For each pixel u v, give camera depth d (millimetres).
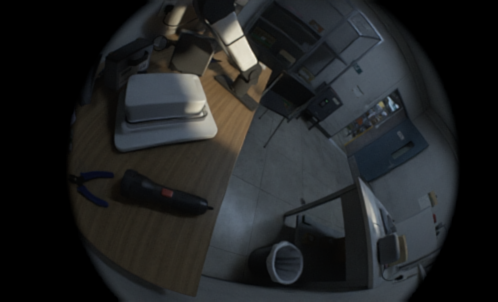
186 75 293
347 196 898
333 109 2343
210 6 150
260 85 676
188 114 297
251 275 891
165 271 163
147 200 185
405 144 2225
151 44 240
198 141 321
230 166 346
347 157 3693
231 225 1011
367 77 2035
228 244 925
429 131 1778
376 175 2652
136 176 172
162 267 164
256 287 692
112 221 142
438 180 1365
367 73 1978
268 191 1390
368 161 2996
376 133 3236
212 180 300
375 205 894
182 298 193
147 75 226
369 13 1077
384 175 2617
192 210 223
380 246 588
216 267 792
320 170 2265
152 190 185
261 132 1770
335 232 1428
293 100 1187
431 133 1719
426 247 629
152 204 203
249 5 912
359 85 2204
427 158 1735
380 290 327
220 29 225
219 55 600
